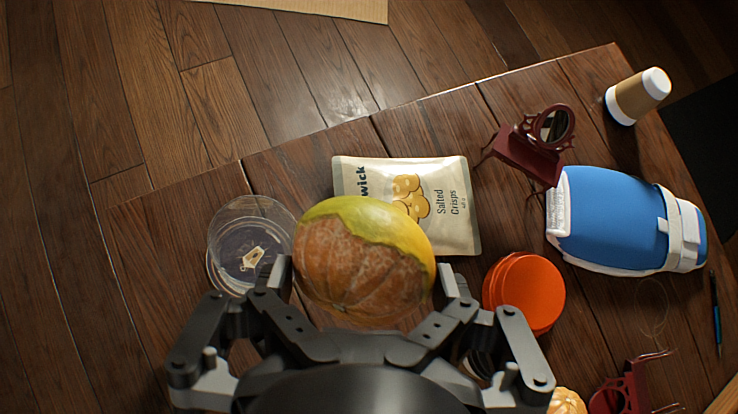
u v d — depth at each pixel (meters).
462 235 0.547
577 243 0.581
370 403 0.116
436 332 0.182
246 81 1.371
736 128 1.888
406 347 0.168
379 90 1.461
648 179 0.680
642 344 0.589
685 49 1.961
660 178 0.688
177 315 0.475
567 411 0.469
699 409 0.580
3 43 1.223
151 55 1.328
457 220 0.549
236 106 1.340
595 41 1.782
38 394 0.977
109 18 1.333
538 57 1.666
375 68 1.483
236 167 0.539
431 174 0.555
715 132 1.825
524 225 0.601
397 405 0.116
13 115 1.171
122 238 0.485
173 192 0.514
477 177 0.606
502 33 1.660
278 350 0.194
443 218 0.542
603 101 0.697
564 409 0.472
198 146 1.279
